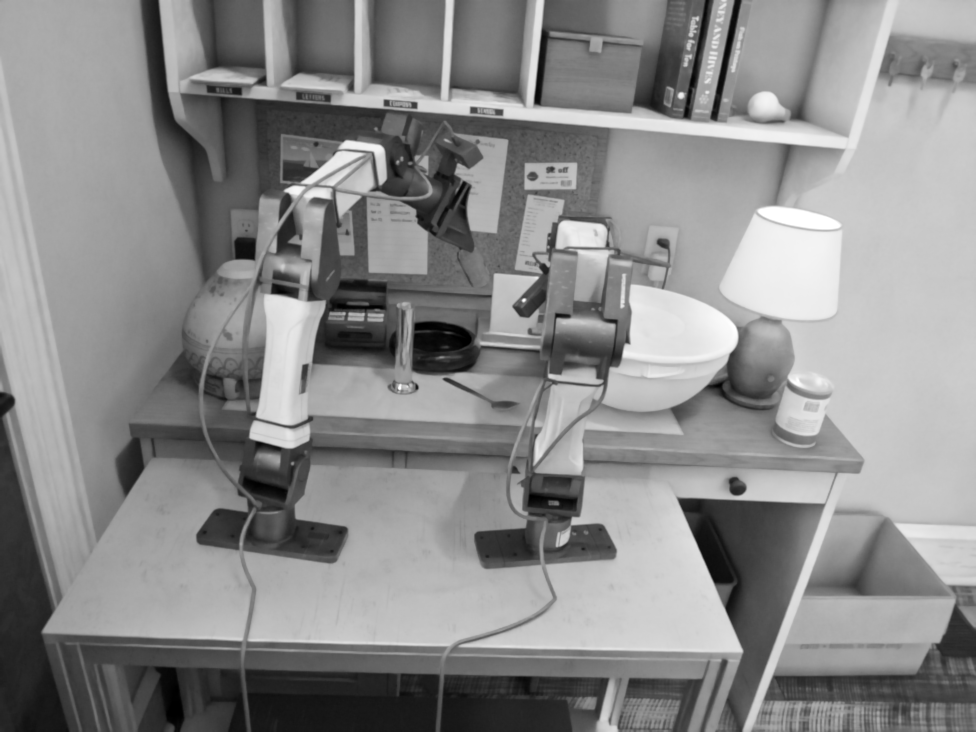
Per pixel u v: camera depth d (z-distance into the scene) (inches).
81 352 43.75
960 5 57.69
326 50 57.21
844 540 79.62
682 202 64.28
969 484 79.81
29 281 36.03
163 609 35.76
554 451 37.71
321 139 59.96
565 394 34.62
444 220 47.00
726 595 67.26
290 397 37.80
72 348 42.63
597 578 40.39
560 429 36.44
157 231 54.29
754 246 50.35
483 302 67.89
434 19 56.50
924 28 58.40
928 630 68.72
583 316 32.51
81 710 36.75
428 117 59.60
